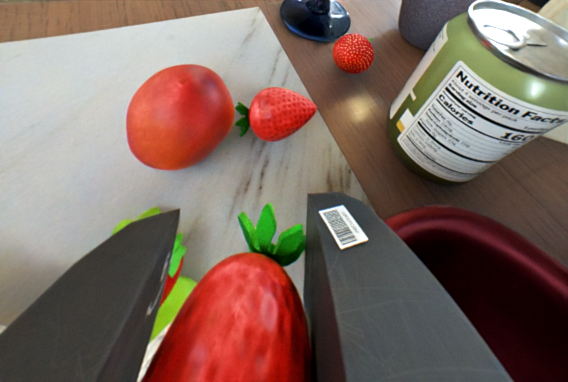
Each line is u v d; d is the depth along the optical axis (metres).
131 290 0.065
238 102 0.196
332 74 0.251
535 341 0.142
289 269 0.151
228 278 0.071
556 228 0.203
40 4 0.244
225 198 0.166
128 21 0.247
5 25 0.226
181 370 0.064
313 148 0.198
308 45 0.272
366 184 0.189
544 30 0.160
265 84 0.228
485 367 0.059
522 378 0.144
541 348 0.142
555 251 0.194
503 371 0.059
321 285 0.068
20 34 0.222
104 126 0.182
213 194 0.166
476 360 0.059
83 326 0.063
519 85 0.132
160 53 0.229
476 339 0.061
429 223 0.129
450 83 0.151
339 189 0.182
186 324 0.068
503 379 0.059
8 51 0.211
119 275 0.068
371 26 0.314
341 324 0.058
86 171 0.166
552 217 0.207
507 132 0.146
